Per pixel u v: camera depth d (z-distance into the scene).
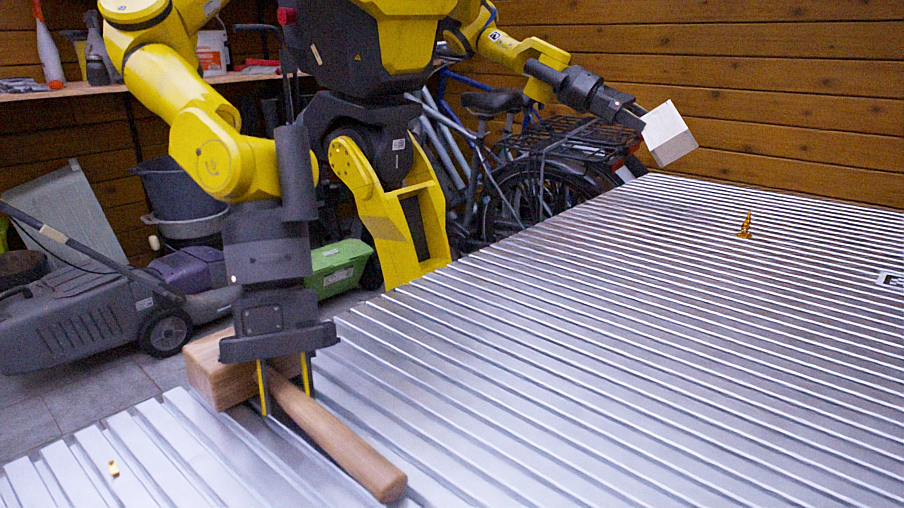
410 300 0.858
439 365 0.694
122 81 2.167
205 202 2.555
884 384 0.644
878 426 0.578
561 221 1.186
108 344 1.993
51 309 1.832
